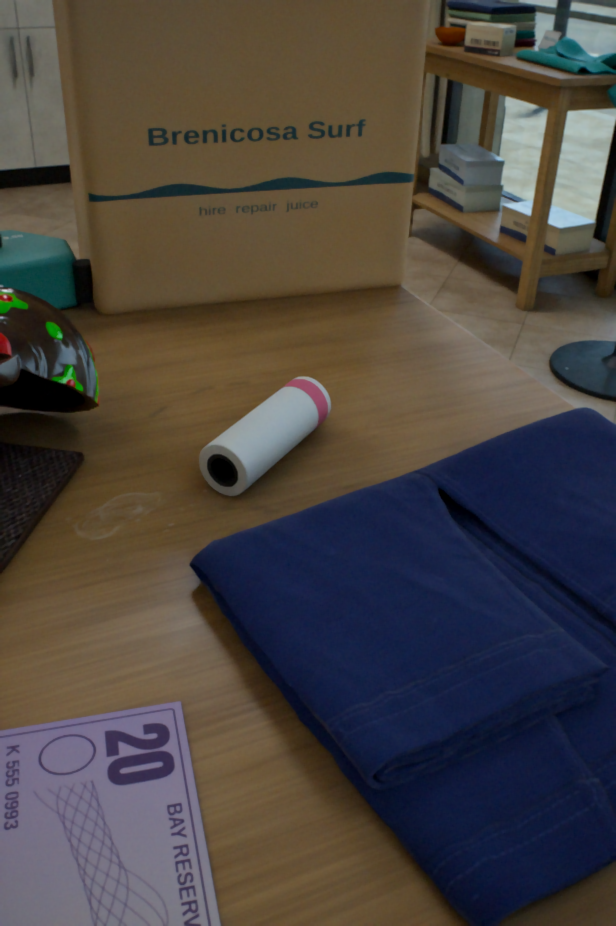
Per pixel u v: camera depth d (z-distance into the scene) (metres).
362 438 0.451
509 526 0.371
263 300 0.606
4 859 0.245
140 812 0.260
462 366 0.526
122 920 0.232
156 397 0.482
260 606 0.315
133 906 0.235
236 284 0.594
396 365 0.525
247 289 0.598
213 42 0.509
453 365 0.527
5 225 3.654
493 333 2.844
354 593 0.325
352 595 0.324
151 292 0.578
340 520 0.361
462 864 0.239
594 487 0.389
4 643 0.319
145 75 0.507
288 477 0.418
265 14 0.509
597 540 0.358
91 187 0.530
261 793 0.268
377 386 0.501
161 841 0.252
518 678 0.291
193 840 0.253
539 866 0.239
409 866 0.249
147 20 0.491
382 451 0.441
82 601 0.340
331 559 0.341
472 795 0.260
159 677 0.308
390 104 0.562
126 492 0.404
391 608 0.319
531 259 2.912
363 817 0.262
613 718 0.291
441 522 0.367
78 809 0.260
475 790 0.261
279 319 0.578
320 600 0.321
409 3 0.531
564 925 0.235
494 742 0.276
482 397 0.493
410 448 0.444
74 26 0.482
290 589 0.325
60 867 0.244
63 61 0.555
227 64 0.518
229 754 0.280
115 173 0.530
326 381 0.504
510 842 0.246
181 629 0.328
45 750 0.278
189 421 0.461
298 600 0.320
